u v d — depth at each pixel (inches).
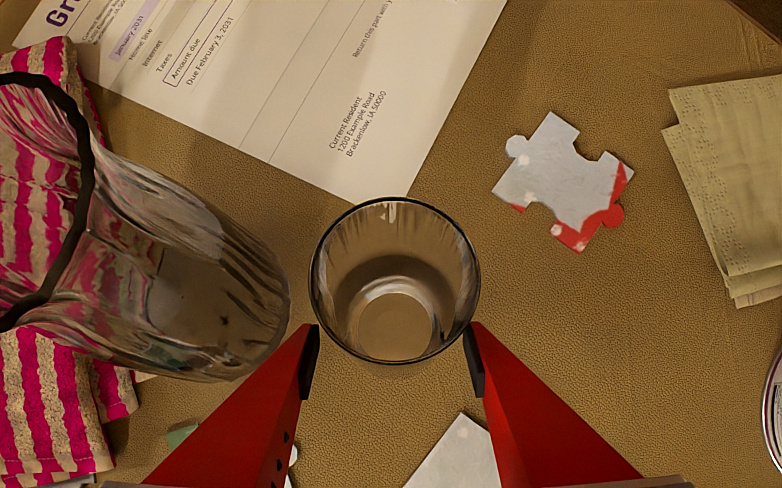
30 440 12.03
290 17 14.61
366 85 14.15
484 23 14.29
